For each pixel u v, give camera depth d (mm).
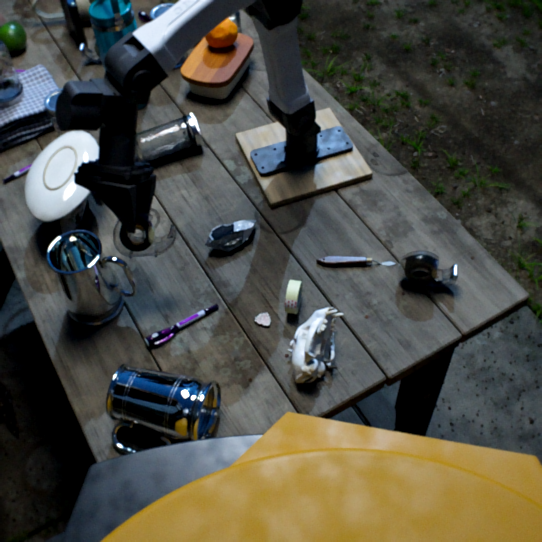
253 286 1211
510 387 1915
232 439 584
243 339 1147
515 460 527
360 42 2929
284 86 1196
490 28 2953
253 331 1155
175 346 1145
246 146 1406
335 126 1430
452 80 2720
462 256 1229
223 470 521
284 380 1097
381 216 1294
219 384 1034
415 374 1480
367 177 1349
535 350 1982
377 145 1411
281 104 1232
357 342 1133
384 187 1339
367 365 1106
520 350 1985
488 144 2513
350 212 1304
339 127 1413
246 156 1389
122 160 1056
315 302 1185
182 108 1510
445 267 1216
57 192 1217
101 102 998
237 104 1509
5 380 2003
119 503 554
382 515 493
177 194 1353
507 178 2408
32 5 1692
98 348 1149
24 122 1435
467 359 1976
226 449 579
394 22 3011
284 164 1355
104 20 1321
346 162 1365
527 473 520
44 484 1807
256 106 1502
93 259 1179
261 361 1120
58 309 1201
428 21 3003
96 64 1626
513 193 2360
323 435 548
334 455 522
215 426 1055
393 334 1138
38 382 1995
